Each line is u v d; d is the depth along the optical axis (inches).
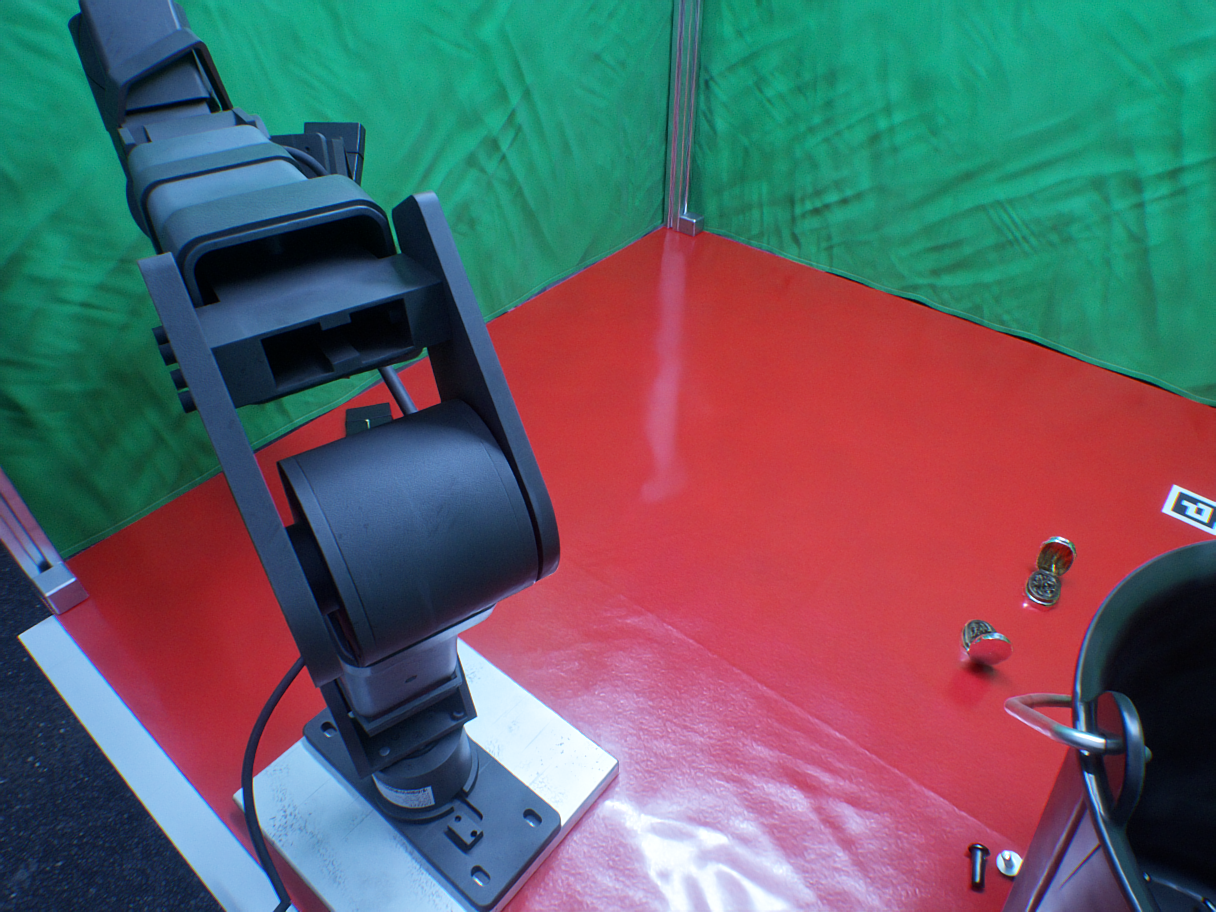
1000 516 29.82
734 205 46.79
